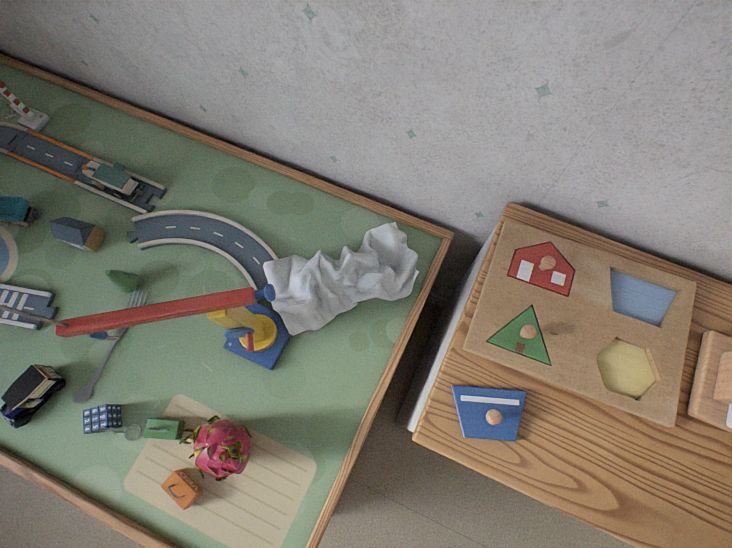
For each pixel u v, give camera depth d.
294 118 0.629
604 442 0.462
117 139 0.787
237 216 0.733
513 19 0.351
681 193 0.443
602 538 0.971
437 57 0.418
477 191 0.599
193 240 0.703
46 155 0.768
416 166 0.607
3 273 0.701
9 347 0.661
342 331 0.666
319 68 0.506
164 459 0.606
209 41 0.549
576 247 0.524
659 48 0.323
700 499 0.443
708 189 0.424
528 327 0.468
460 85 0.438
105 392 0.637
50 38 0.728
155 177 0.760
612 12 0.314
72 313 0.678
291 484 0.595
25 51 0.820
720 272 0.532
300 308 0.628
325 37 0.457
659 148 0.404
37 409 0.622
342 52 0.467
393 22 0.403
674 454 0.458
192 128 0.815
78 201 0.745
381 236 0.691
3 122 0.785
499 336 0.487
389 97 0.500
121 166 0.711
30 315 0.398
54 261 0.708
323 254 0.664
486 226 0.676
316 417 0.624
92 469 0.603
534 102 0.418
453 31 0.385
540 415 0.472
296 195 0.746
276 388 0.638
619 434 0.465
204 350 0.657
